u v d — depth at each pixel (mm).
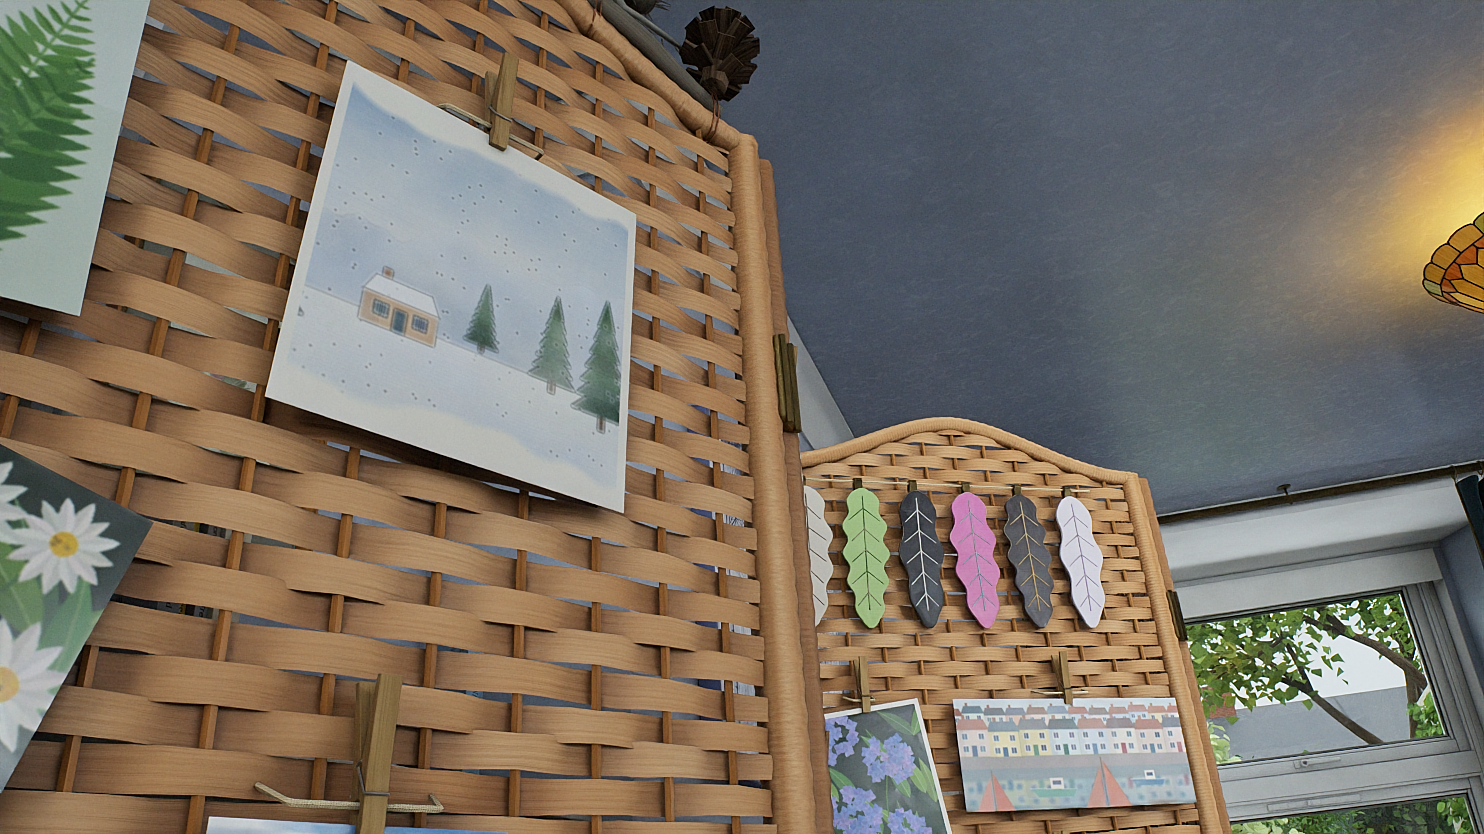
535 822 338
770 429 491
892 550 963
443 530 356
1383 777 3751
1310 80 1704
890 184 1899
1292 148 1863
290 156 373
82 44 311
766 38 1565
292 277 355
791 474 504
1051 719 907
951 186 1914
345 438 341
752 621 446
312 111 382
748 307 521
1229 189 1966
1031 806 866
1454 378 2783
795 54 1598
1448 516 3650
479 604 356
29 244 280
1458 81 1719
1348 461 3292
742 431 489
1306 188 1974
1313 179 1950
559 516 395
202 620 292
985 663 936
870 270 2148
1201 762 931
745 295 525
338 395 331
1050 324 2390
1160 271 2214
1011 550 974
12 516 252
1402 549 3951
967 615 953
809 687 457
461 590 356
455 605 352
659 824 372
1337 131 1826
